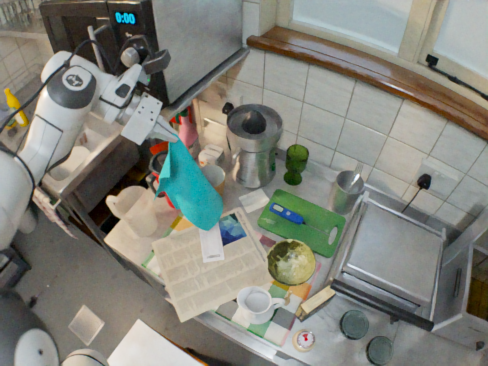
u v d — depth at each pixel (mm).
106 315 1595
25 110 1393
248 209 1026
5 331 170
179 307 817
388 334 753
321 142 1033
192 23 618
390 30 744
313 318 797
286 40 831
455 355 679
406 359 698
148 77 495
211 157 1092
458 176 796
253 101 1060
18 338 176
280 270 868
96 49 556
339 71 763
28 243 1855
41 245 1855
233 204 1039
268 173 1044
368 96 804
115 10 497
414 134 801
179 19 574
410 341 732
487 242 672
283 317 800
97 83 471
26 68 1583
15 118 1394
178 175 706
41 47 1565
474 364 644
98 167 1271
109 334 1523
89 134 1679
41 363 187
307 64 836
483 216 686
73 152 1567
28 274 1702
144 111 535
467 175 773
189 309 813
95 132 1688
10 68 1457
